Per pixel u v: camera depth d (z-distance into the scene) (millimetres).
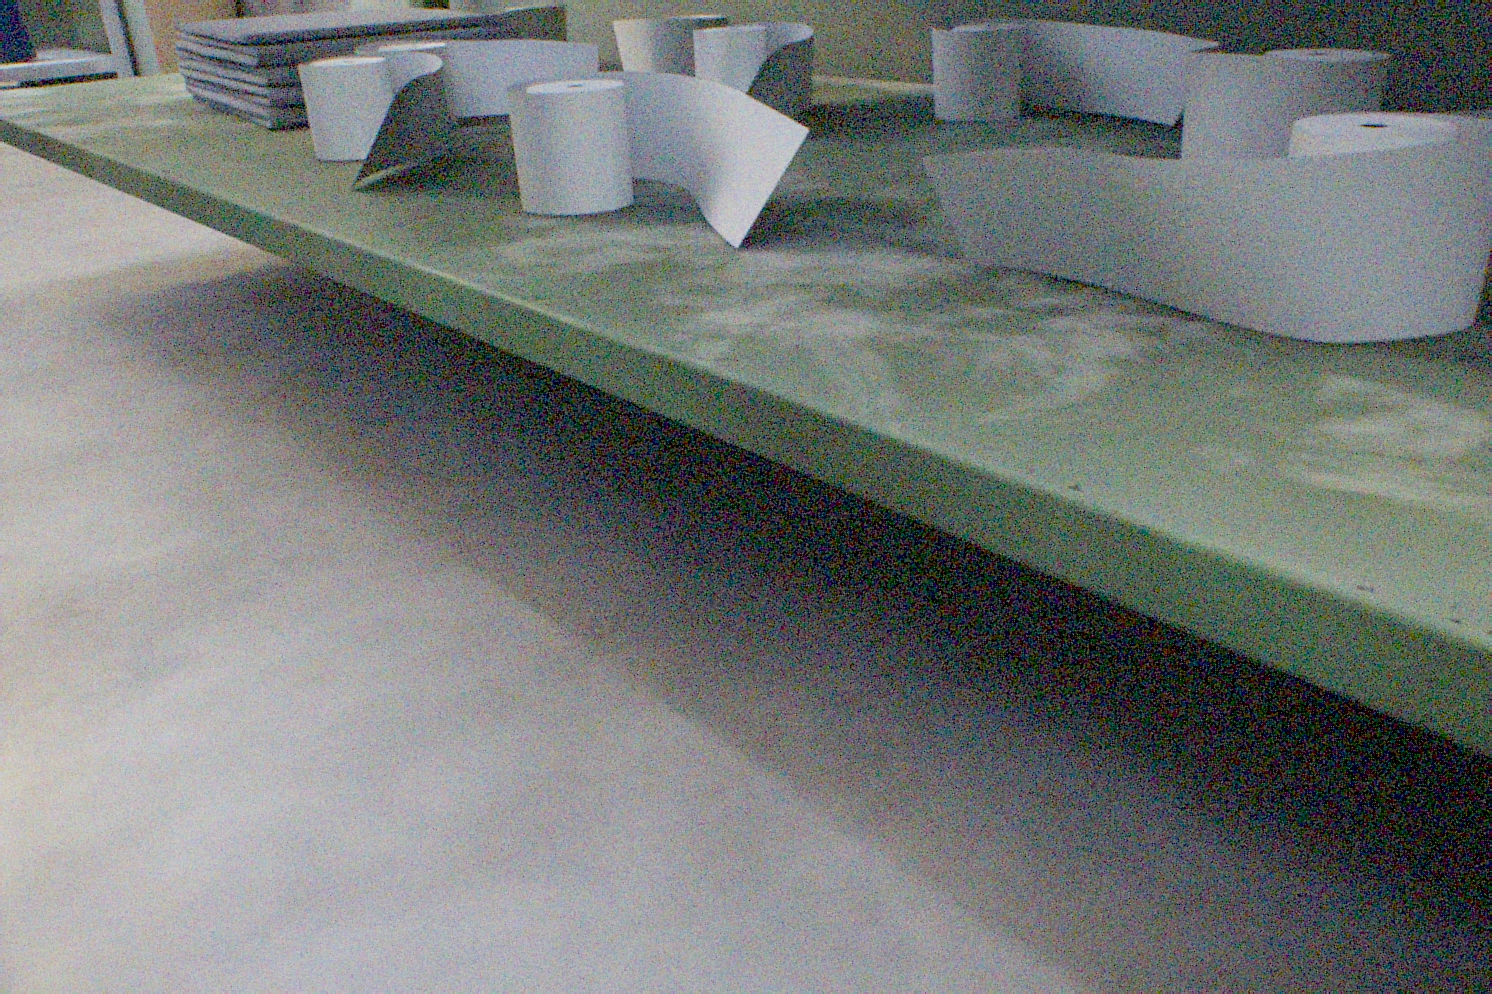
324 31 904
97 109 1071
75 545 713
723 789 486
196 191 695
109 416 911
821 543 677
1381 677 234
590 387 927
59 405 938
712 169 573
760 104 527
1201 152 590
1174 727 511
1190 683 540
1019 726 516
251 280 1271
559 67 908
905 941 410
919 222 537
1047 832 456
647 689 553
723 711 535
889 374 358
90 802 495
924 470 312
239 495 769
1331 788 472
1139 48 774
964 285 442
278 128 908
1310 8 781
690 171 617
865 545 673
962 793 478
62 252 1430
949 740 509
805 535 687
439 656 586
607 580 648
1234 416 317
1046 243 428
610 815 475
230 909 436
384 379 963
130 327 1128
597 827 469
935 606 610
